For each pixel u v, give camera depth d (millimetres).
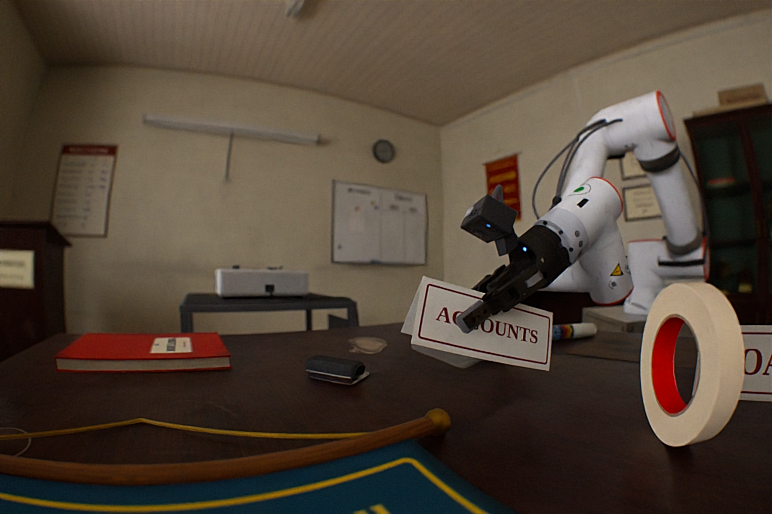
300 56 2747
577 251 381
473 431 250
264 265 3101
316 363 400
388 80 3293
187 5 1734
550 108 2980
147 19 1726
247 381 364
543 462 186
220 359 403
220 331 2812
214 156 2831
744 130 1180
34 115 1647
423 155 4296
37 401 168
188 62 2500
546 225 402
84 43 1654
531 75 2988
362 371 396
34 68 1427
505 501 150
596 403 270
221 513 120
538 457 194
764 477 74
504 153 3543
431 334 346
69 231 1979
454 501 153
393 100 3762
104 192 2192
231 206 2931
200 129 2671
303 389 355
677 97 1827
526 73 2964
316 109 3458
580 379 348
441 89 3468
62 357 260
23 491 61
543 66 2783
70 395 208
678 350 381
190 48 2292
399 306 3972
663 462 143
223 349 437
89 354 298
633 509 111
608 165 2488
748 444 113
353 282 3645
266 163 3137
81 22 1397
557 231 387
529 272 333
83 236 2063
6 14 704
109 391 249
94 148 2105
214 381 348
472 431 251
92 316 2092
